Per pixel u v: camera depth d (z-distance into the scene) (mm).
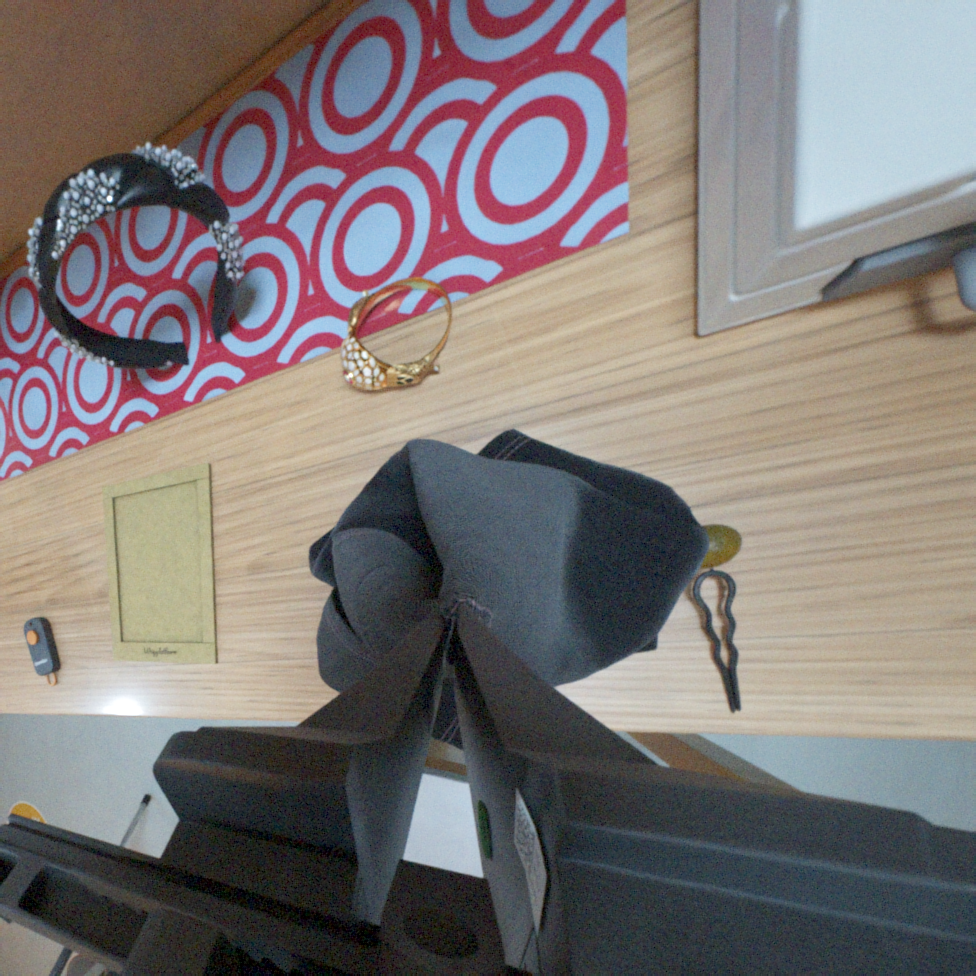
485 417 297
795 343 229
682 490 255
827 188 166
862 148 161
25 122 369
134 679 478
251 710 412
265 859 62
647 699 274
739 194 202
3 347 512
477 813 87
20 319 493
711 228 224
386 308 316
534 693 72
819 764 744
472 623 97
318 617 370
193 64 342
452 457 245
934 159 154
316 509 360
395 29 293
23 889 79
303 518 366
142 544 448
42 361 485
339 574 241
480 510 175
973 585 211
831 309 222
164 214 392
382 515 307
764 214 187
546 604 176
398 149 301
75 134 381
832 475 228
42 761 1757
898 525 220
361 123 310
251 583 396
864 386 220
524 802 54
